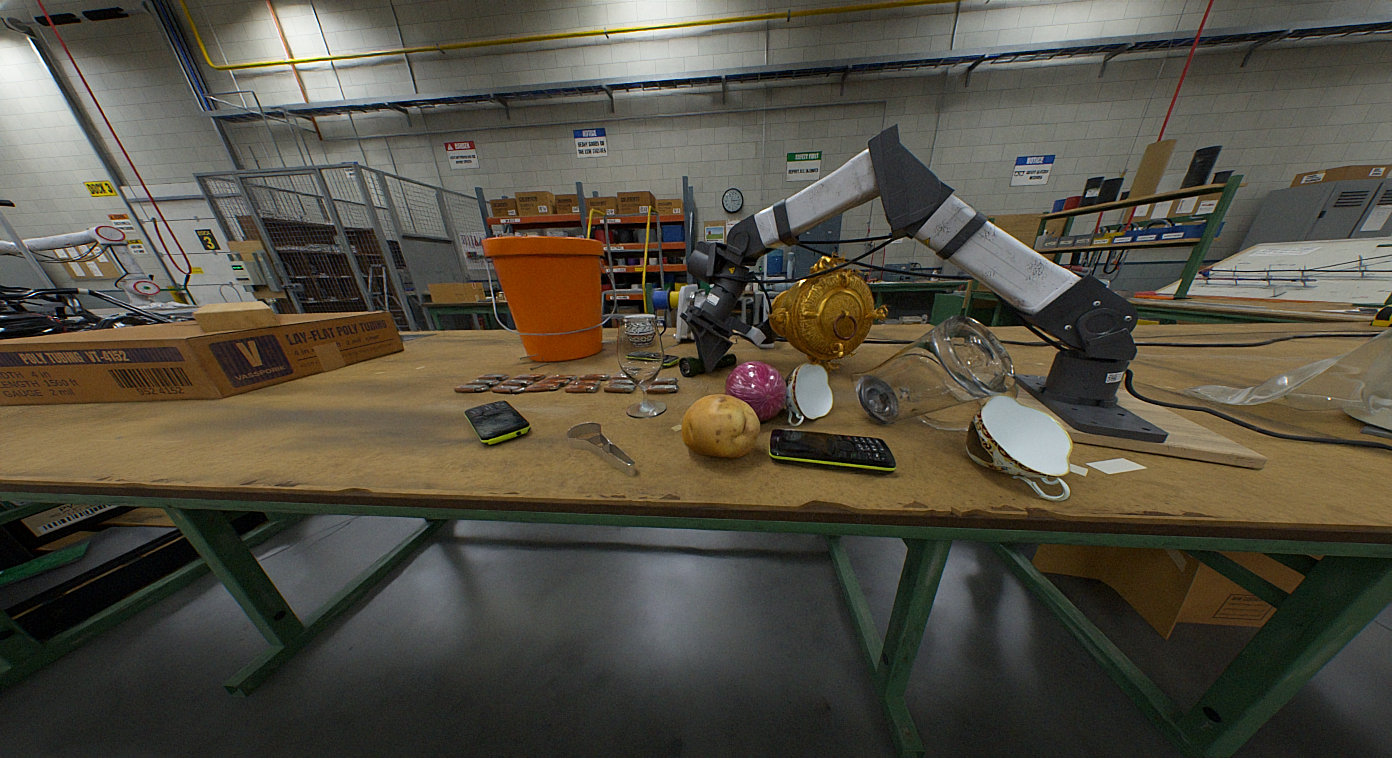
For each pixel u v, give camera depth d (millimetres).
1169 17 3759
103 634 1027
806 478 312
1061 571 1135
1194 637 937
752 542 1307
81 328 1055
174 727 806
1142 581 999
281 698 856
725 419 307
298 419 480
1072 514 259
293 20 4443
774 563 1210
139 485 336
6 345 533
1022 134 4244
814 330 559
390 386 619
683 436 343
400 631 1012
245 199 3307
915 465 328
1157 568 960
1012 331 1019
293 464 361
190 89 4605
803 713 799
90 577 1084
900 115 4277
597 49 4288
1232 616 951
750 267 5098
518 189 4969
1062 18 3833
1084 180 4364
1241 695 631
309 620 1004
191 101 4902
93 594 1080
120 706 849
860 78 4176
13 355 539
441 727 792
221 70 4667
